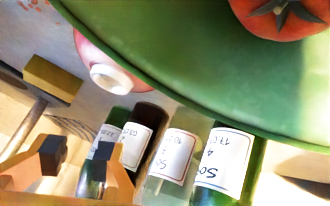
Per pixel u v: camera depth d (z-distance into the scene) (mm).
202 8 183
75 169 1026
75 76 479
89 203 113
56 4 147
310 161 416
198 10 182
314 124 178
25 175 143
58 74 467
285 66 186
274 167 502
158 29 176
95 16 157
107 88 286
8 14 372
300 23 137
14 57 516
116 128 502
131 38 171
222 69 189
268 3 135
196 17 183
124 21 166
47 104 670
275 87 186
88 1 152
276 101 186
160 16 175
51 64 465
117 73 254
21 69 565
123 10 164
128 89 268
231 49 189
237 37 188
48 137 155
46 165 150
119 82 256
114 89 286
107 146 155
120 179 135
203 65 188
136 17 168
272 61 187
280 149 420
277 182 528
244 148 294
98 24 160
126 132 433
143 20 171
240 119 193
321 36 181
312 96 180
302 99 181
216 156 297
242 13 146
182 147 364
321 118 177
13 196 112
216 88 190
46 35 383
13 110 958
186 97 193
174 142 370
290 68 185
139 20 170
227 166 286
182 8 178
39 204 110
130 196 127
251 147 295
